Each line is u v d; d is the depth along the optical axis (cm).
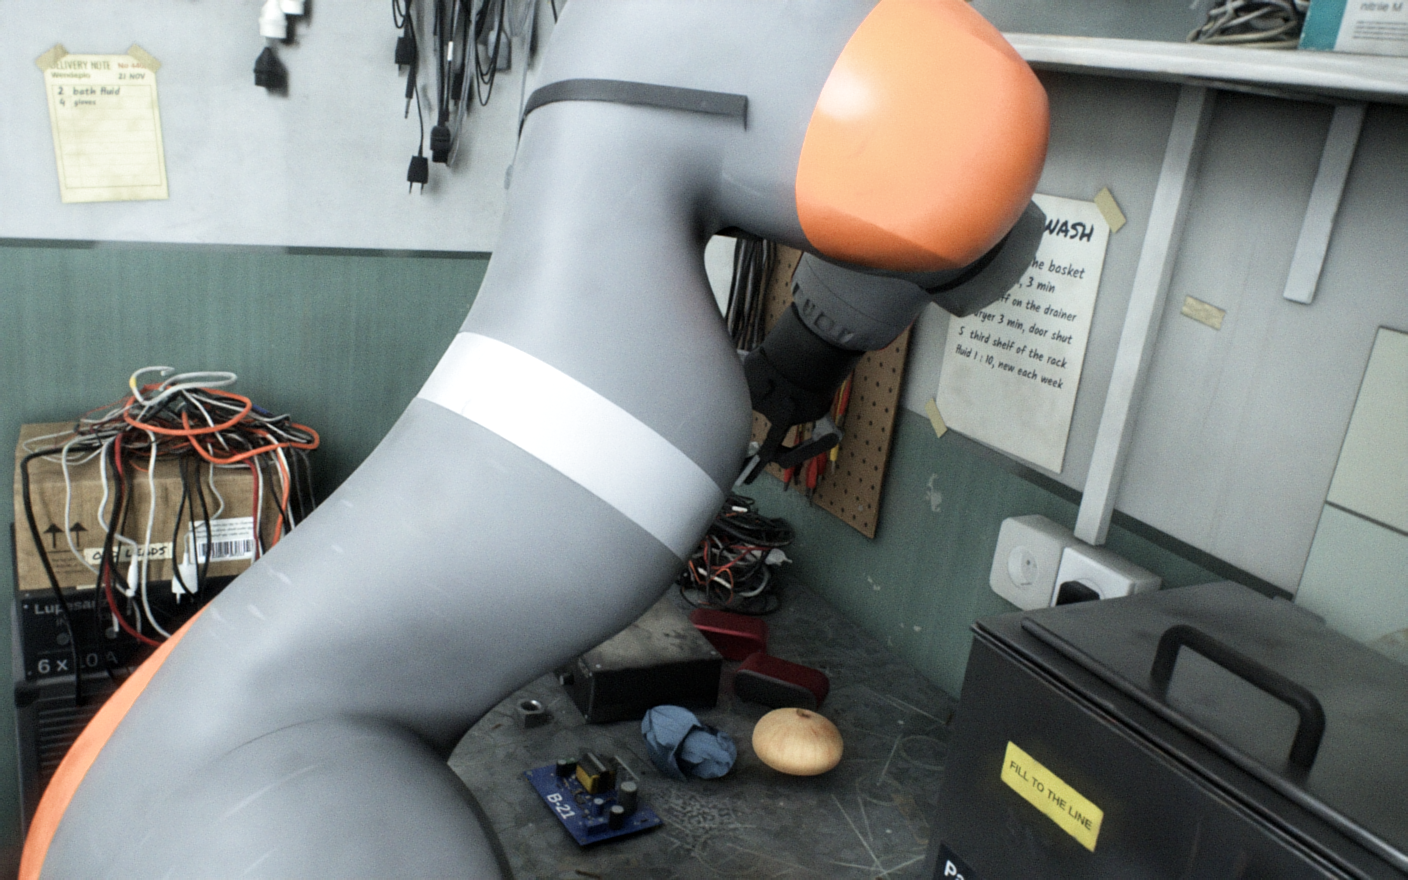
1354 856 62.1
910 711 135.5
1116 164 115.9
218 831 41.9
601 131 50.2
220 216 191.7
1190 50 82.3
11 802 207.8
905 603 147.0
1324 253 97.4
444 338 215.7
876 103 48.3
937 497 140.8
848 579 156.9
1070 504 123.0
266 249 196.5
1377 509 94.9
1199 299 108.5
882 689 139.6
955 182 49.5
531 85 207.7
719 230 60.8
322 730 46.6
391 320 210.2
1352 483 96.6
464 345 49.1
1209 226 107.3
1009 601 131.4
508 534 45.5
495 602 46.8
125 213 185.3
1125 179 115.0
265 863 41.1
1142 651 80.3
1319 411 99.1
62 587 170.9
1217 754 70.4
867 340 96.1
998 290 87.0
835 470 155.5
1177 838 70.6
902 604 147.5
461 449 46.1
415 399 49.9
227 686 46.8
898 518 147.3
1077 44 90.9
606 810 110.2
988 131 49.1
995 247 80.1
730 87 50.0
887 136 48.6
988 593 134.2
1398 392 93.0
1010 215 52.7
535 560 45.8
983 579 134.8
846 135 48.9
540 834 107.0
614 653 126.1
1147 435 114.3
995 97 49.0
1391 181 93.0
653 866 104.6
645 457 46.5
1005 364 129.7
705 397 48.2
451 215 208.9
